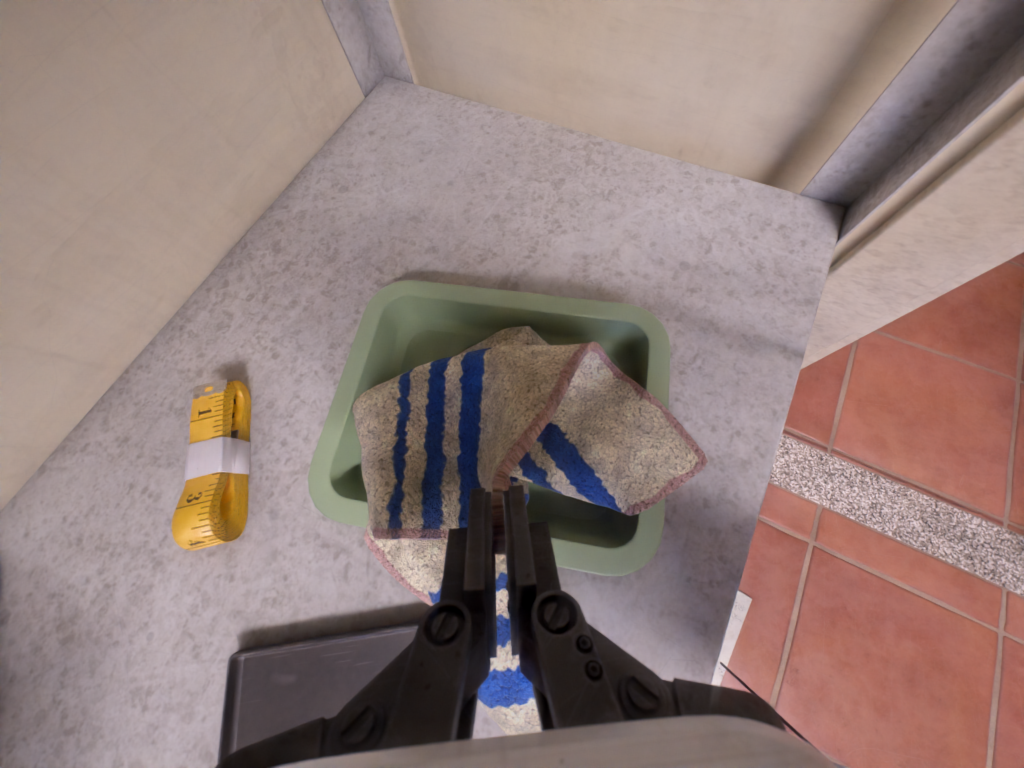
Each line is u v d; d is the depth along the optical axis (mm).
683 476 175
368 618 195
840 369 1087
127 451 237
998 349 1075
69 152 199
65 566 215
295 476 224
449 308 232
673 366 231
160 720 186
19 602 210
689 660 180
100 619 204
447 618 86
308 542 210
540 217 279
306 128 308
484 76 351
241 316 267
